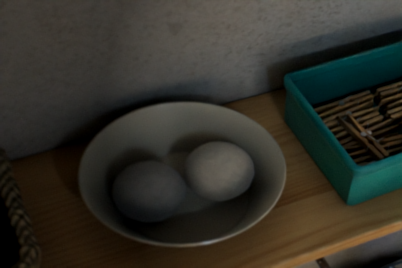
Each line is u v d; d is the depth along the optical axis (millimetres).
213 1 794
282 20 865
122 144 835
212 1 794
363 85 953
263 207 801
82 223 809
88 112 843
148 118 845
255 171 853
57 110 819
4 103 776
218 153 805
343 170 833
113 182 824
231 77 905
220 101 931
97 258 787
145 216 781
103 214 766
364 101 940
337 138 900
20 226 687
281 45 899
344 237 842
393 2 927
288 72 946
